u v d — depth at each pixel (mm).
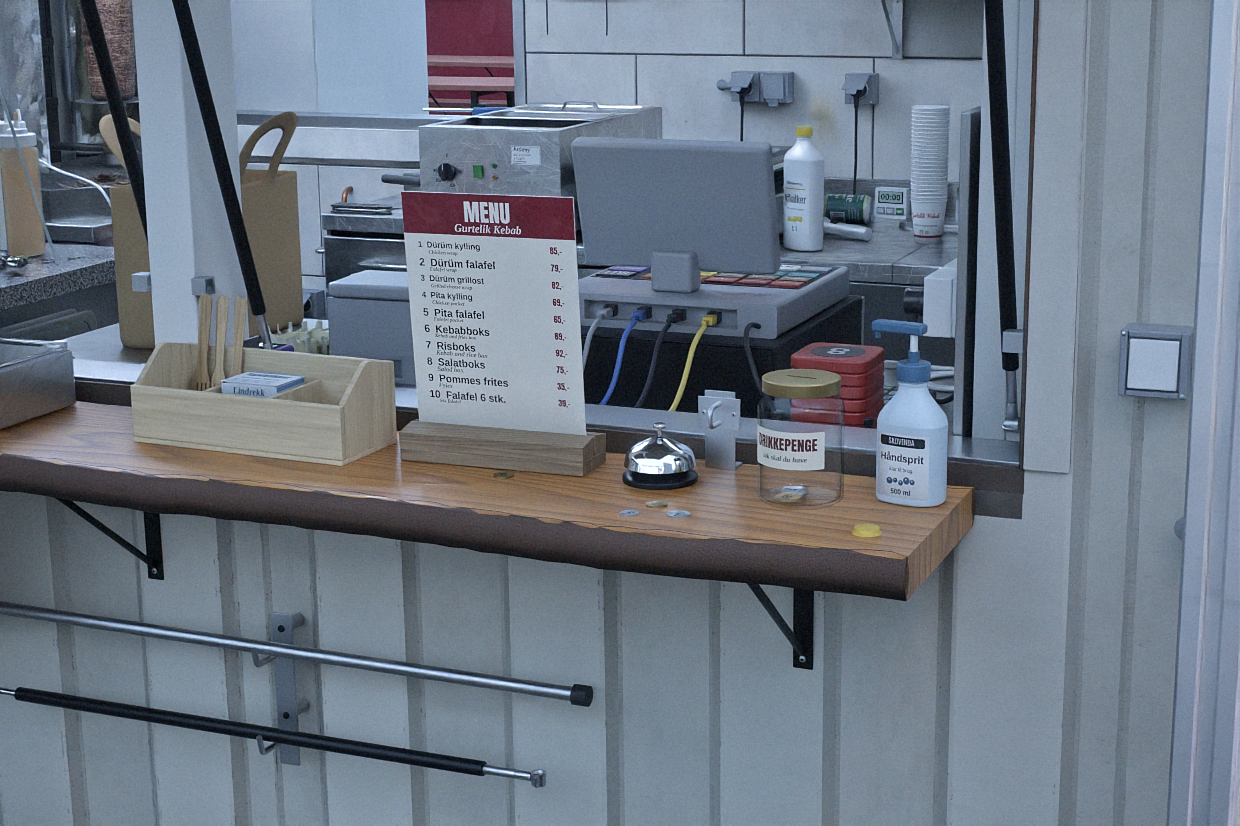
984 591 2237
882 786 2361
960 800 2305
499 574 2507
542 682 2431
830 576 1978
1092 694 2232
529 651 2493
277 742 2605
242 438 2365
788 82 4725
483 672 2549
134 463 2337
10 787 2898
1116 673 2216
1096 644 2218
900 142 4693
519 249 2232
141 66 2527
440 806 2622
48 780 2865
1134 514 2166
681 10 4837
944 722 2301
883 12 4641
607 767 2489
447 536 2145
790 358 2641
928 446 2096
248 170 3284
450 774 2604
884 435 2118
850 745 2365
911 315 2392
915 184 4251
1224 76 875
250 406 2350
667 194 2691
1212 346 903
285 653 2566
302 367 2443
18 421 2518
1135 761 2229
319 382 2432
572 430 2279
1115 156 2093
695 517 2093
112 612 2772
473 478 2253
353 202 5320
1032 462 2175
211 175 2581
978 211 2277
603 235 2759
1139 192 2091
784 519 2081
